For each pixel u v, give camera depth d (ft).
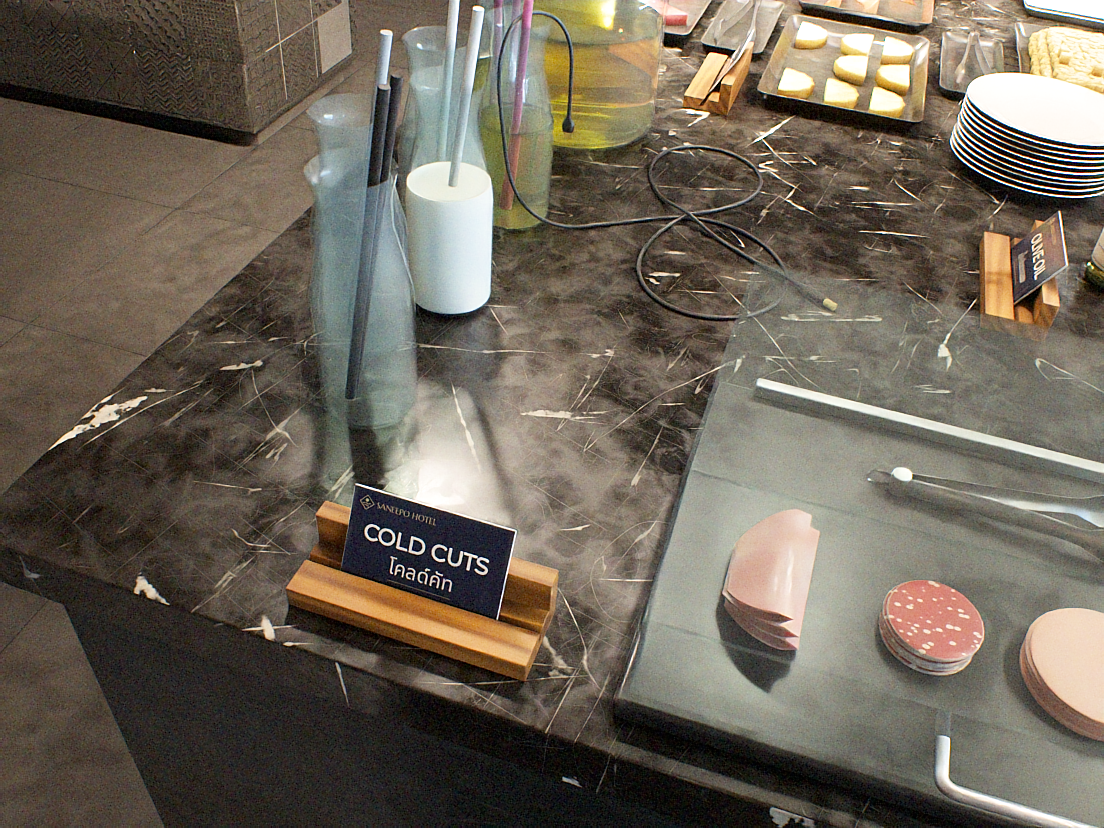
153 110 9.995
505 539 2.027
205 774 2.881
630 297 3.084
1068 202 3.760
